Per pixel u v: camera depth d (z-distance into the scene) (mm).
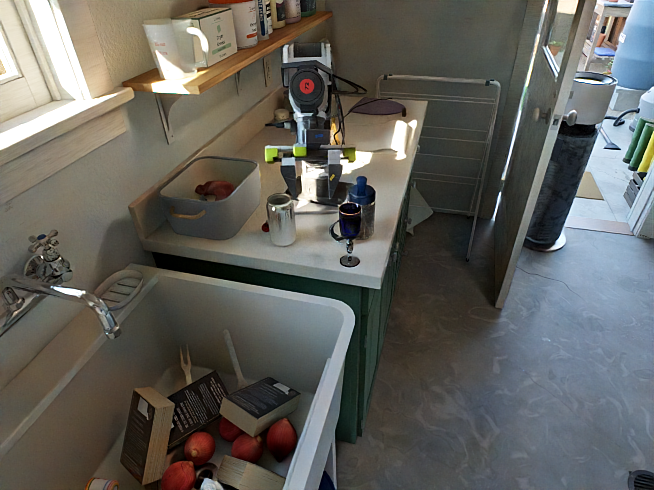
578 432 1557
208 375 1021
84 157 867
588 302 2104
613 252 2425
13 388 752
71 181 844
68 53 771
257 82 1603
